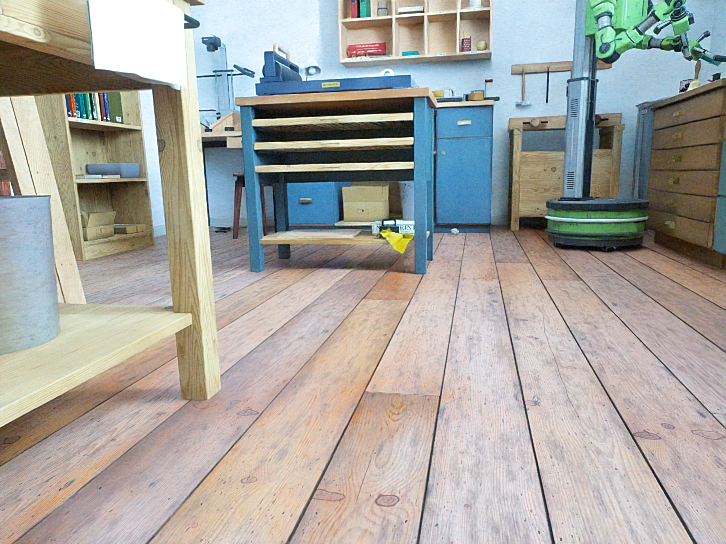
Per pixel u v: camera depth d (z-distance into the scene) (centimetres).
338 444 91.3
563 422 96.0
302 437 92.6
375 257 285.2
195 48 459.5
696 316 161.1
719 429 92.6
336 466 83.2
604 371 119.3
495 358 128.9
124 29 71.7
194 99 101.7
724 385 110.8
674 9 236.4
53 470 84.4
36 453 89.7
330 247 327.2
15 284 82.7
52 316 89.8
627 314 164.7
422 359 129.4
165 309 108.9
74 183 286.6
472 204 376.4
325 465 83.6
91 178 299.8
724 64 363.6
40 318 87.0
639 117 399.0
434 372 120.8
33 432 97.2
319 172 275.9
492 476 79.7
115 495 77.3
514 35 409.3
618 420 96.3
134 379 121.0
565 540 65.9
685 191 256.5
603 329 150.0
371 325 158.9
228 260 286.3
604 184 373.6
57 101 279.1
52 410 106.1
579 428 93.7
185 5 98.4
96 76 103.8
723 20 367.1
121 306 112.3
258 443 90.9
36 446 92.1
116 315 105.1
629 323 155.2
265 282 225.7
